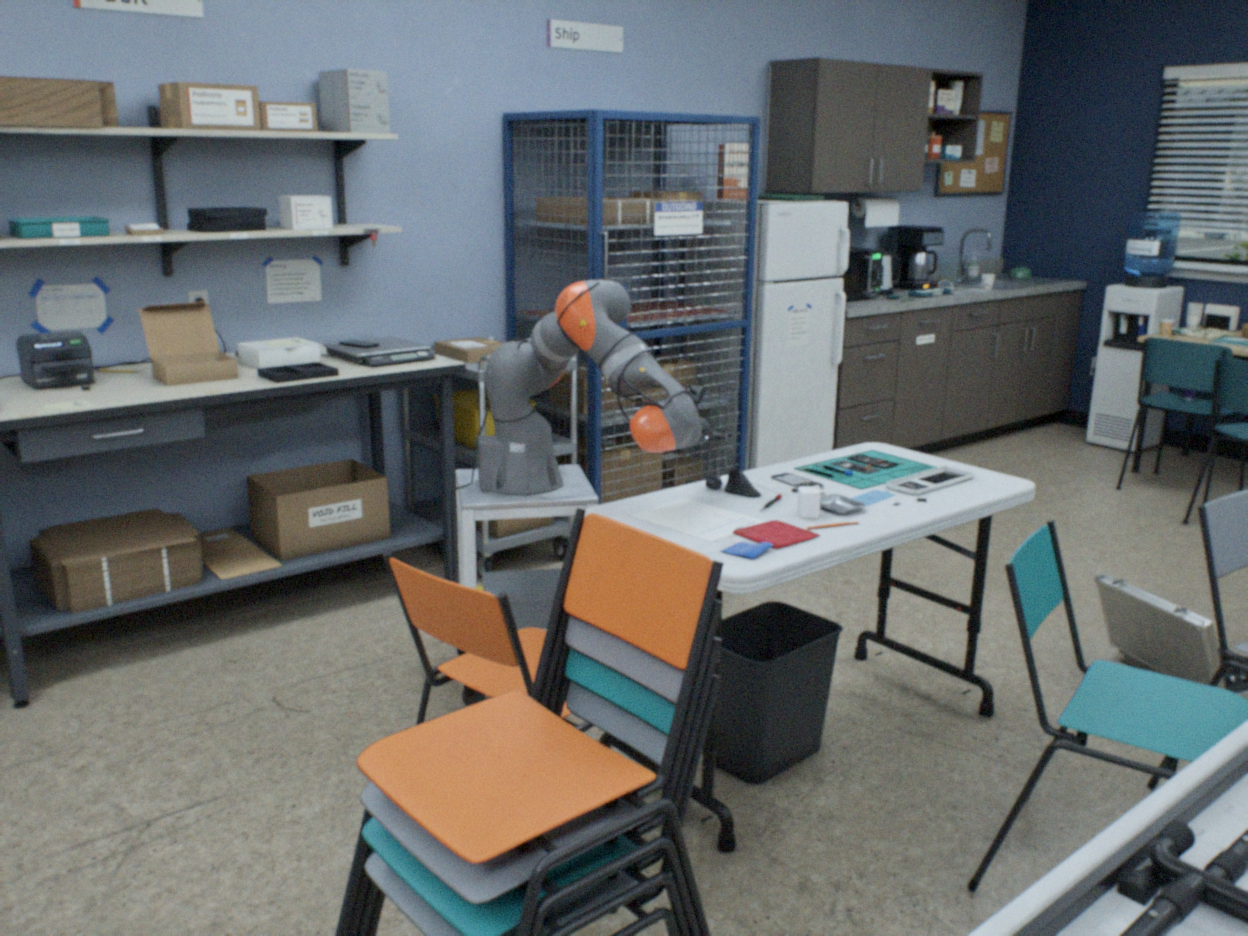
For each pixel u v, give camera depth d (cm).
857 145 558.2
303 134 385.6
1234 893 126.7
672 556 186.9
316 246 426.3
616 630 194.6
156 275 391.6
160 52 376.3
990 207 699.4
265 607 406.6
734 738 294.2
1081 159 665.7
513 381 318.1
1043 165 685.3
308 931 237.6
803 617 313.4
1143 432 588.5
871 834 273.8
